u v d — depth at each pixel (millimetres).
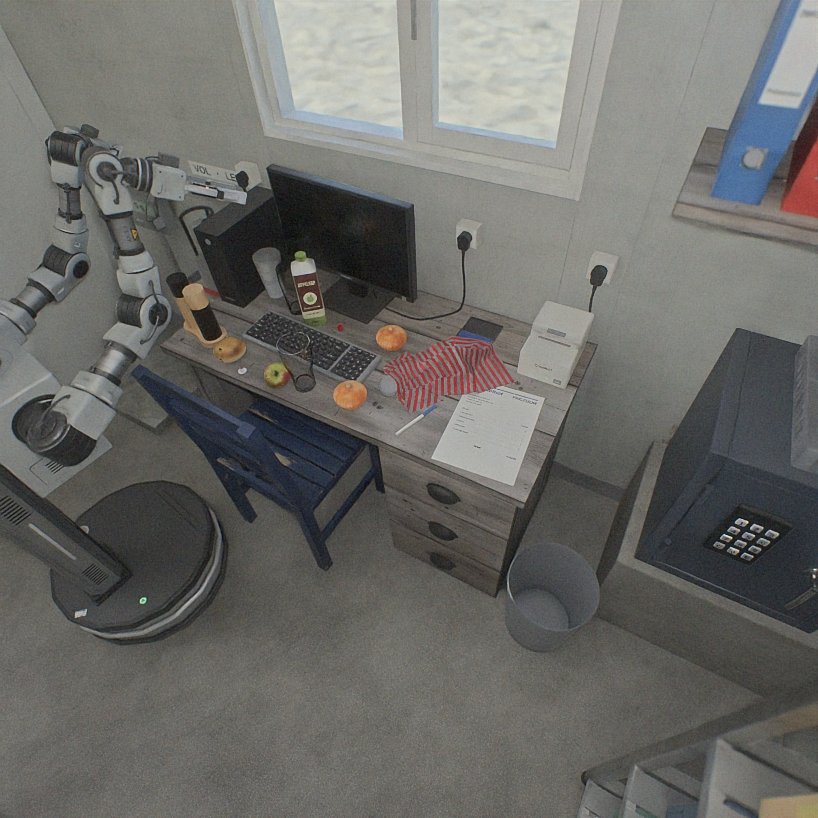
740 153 774
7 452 1068
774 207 812
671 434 1624
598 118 1102
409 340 1540
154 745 1533
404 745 1507
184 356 1542
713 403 1161
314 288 1493
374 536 1945
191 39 1472
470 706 1565
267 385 1448
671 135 1058
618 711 1537
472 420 1332
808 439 1016
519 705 1560
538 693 1579
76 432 1043
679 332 1362
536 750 1484
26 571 1914
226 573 1876
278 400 1429
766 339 1209
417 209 1503
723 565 1245
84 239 1383
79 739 1551
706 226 1146
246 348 1552
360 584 1827
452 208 1442
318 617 1759
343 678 1632
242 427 1172
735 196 818
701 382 1436
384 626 1730
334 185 1357
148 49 1575
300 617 1762
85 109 1926
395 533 1753
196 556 1647
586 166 1186
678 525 1223
